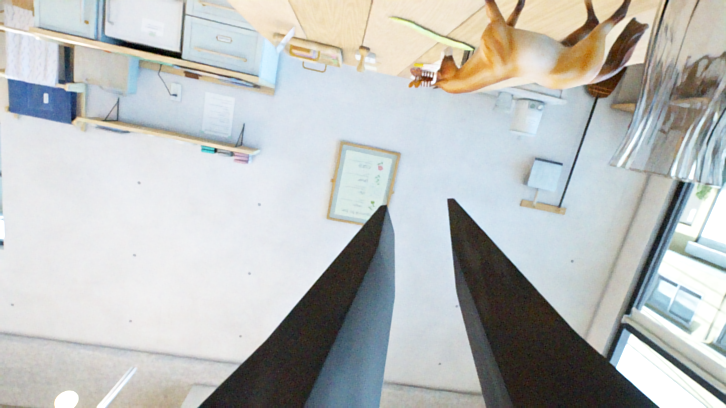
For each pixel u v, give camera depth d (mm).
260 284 3052
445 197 2975
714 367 2360
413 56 1064
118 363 3033
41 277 2907
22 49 2327
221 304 3073
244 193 2852
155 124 2679
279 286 3069
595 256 3207
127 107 2637
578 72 398
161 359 3076
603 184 3043
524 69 415
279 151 2790
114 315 3031
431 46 898
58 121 2545
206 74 2158
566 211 3081
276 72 2638
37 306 2965
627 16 500
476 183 2964
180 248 2927
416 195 2954
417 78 1254
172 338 3120
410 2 622
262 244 2966
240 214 2892
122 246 2890
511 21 425
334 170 2856
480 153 2904
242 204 2873
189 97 2649
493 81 435
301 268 3042
